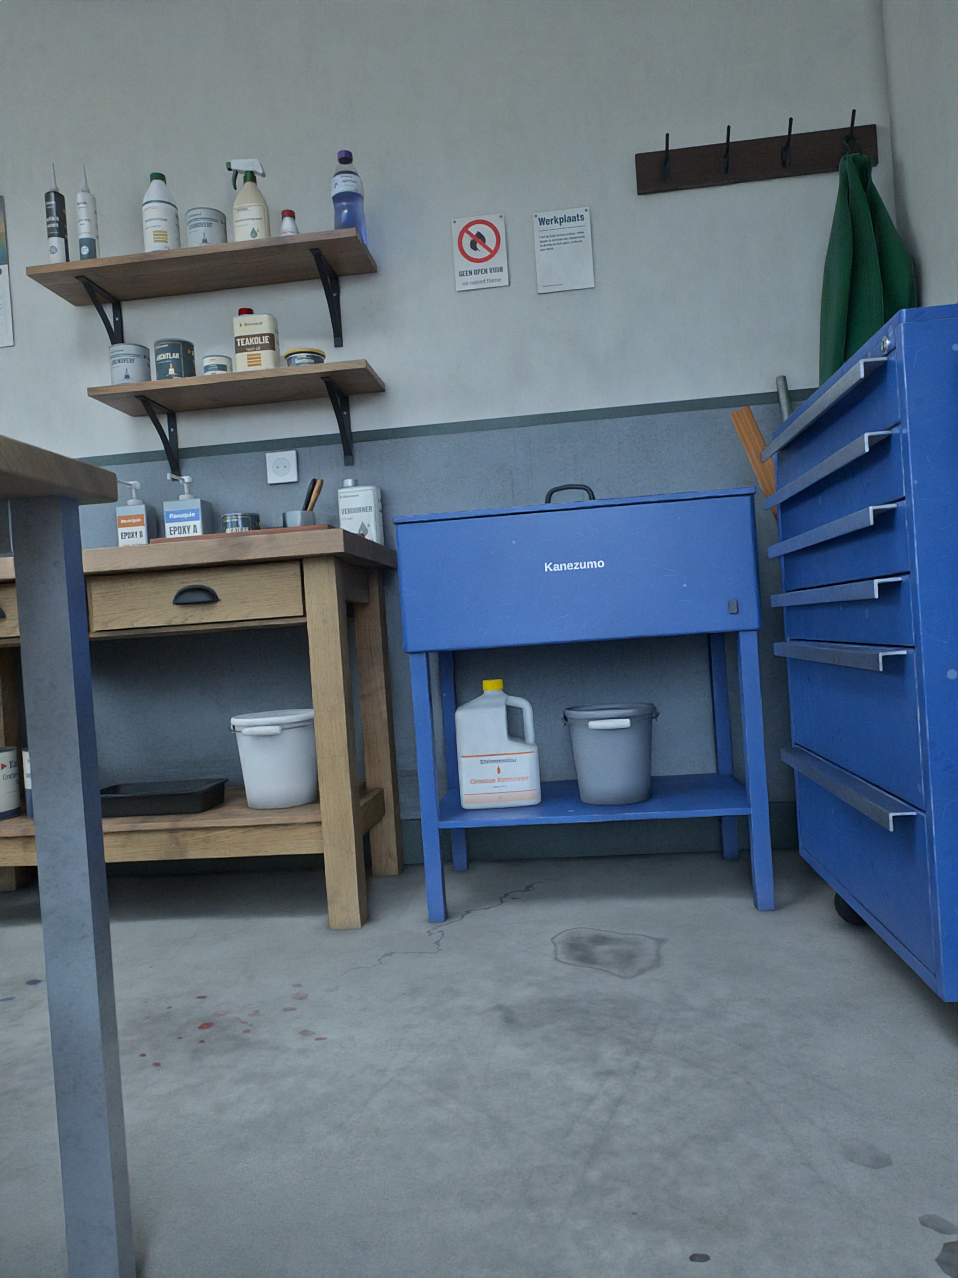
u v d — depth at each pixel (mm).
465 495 2303
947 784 1046
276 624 1909
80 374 2408
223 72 2349
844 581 1326
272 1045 1331
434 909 1846
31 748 807
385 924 1856
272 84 2336
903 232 2140
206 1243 897
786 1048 1213
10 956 1819
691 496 1759
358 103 2313
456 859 2235
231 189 2353
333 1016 1419
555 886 2043
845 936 1609
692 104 2225
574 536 1789
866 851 1307
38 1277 864
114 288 2299
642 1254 838
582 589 1789
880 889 1255
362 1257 861
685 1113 1072
